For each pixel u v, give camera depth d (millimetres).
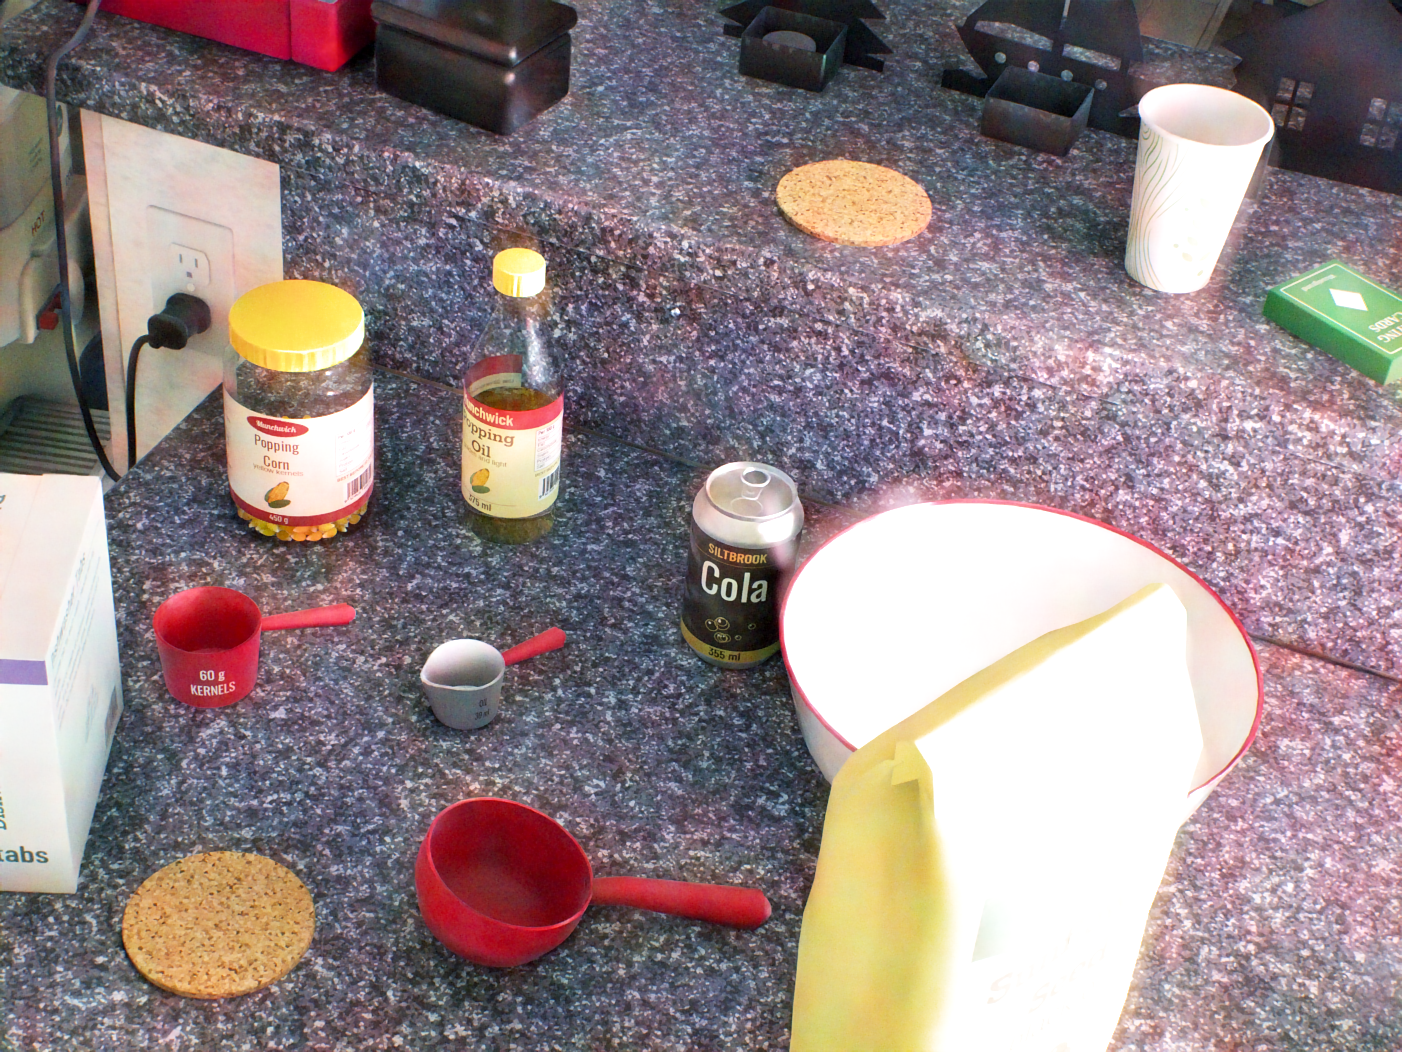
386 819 1266
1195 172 1331
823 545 1319
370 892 1223
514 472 1419
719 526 1317
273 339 1359
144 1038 1135
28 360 2308
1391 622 1410
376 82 1506
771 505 1324
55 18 1560
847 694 1341
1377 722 1397
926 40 1642
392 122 1484
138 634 1369
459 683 1351
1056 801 949
